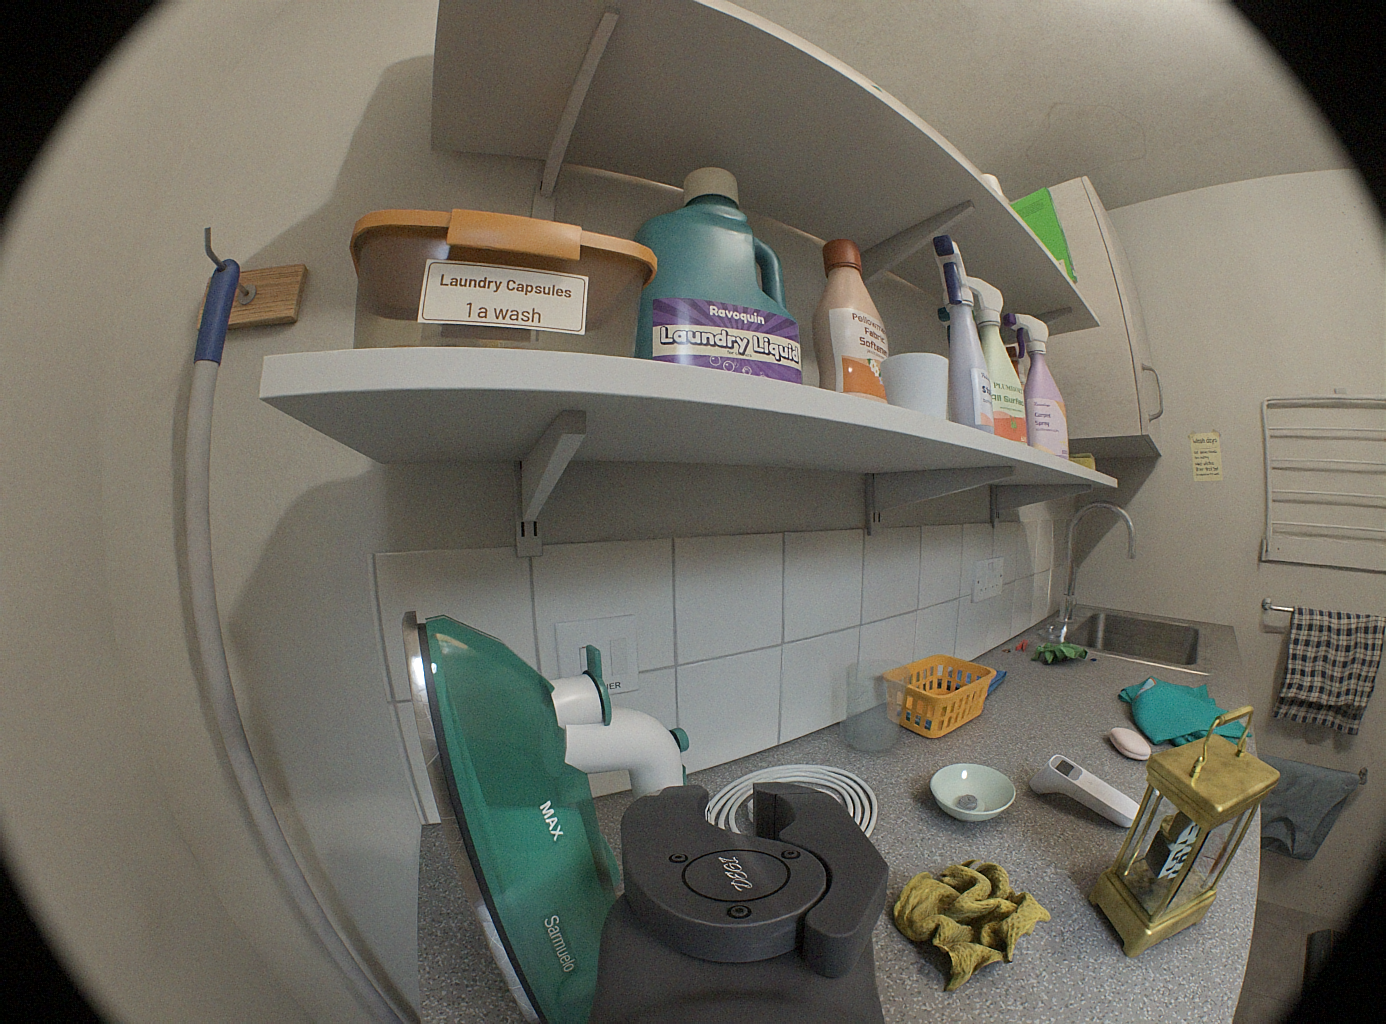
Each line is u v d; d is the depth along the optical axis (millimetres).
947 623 752
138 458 203
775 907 69
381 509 345
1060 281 518
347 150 266
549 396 173
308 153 242
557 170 339
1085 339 742
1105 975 121
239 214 219
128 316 166
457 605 379
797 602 565
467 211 158
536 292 192
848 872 80
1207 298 608
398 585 351
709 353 337
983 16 347
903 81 621
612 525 452
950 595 749
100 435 166
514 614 405
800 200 457
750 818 409
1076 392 793
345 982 285
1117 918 156
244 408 267
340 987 279
